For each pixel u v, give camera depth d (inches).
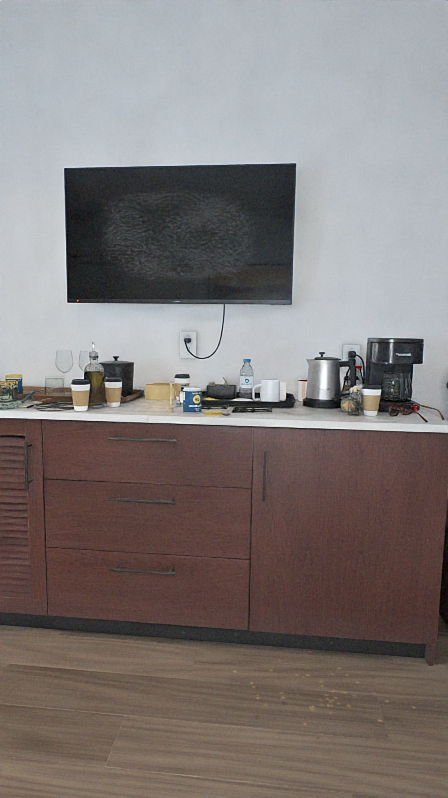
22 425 69.61
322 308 84.68
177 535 69.18
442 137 79.50
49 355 90.76
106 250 84.37
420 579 66.34
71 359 90.42
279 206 80.56
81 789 49.31
